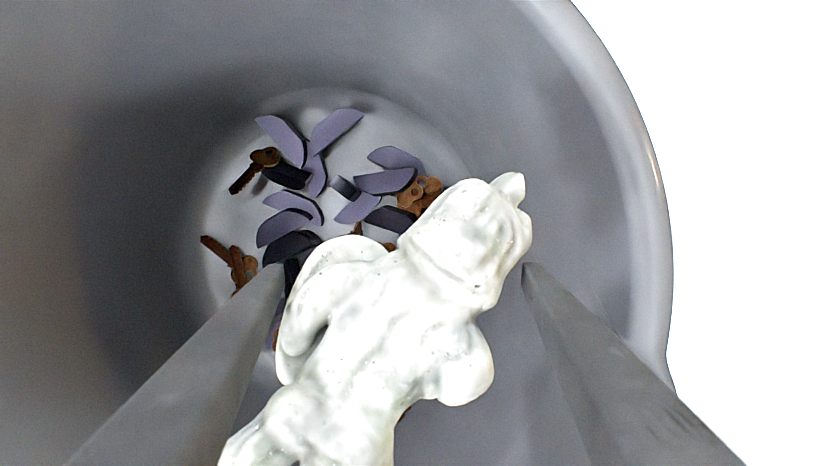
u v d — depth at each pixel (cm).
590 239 29.8
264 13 35.0
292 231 49.2
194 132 44.7
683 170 49.6
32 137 32.0
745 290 50.0
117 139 38.0
